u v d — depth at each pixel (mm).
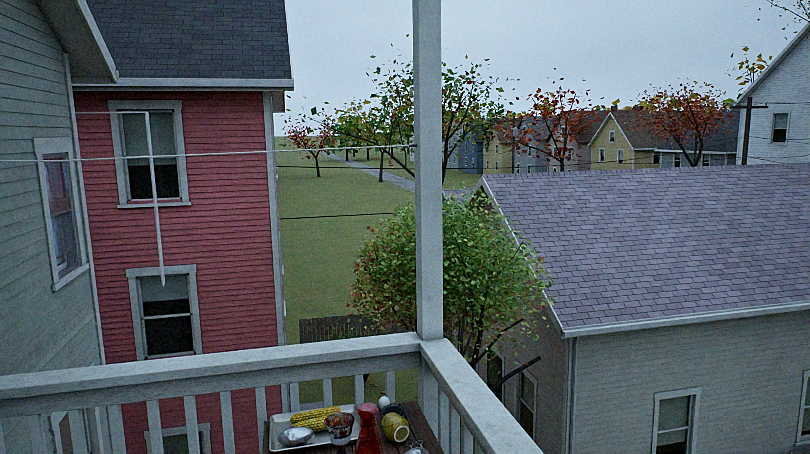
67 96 5243
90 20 4998
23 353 4081
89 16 4977
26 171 4303
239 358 1974
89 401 1875
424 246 2053
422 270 2068
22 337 4082
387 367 2126
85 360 5312
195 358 1981
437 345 2064
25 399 1823
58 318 4748
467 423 1705
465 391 1695
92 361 5504
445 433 2040
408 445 1799
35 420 1844
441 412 2021
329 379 2078
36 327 4318
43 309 4461
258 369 1960
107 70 5523
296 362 1990
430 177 2014
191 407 1966
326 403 2091
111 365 1932
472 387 1721
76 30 5036
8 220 3971
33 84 4517
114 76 5652
